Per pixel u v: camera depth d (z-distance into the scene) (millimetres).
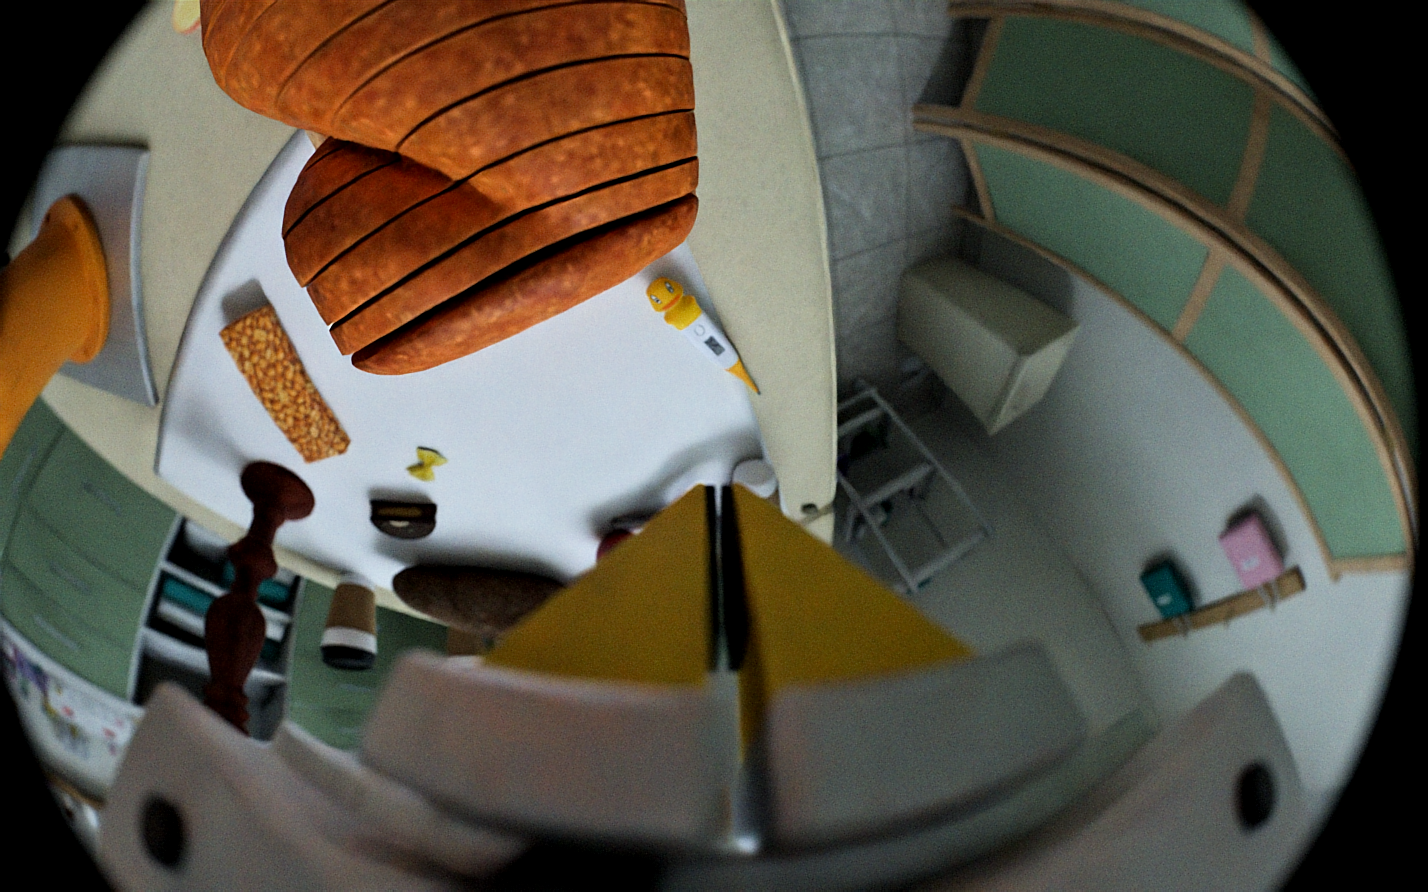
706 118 131
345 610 248
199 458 114
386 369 65
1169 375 438
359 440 190
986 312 806
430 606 286
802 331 270
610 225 73
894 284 1081
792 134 147
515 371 210
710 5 80
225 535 167
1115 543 798
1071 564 1066
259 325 95
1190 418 400
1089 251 465
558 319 195
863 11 348
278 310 105
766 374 294
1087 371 744
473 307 60
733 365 258
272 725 534
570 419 257
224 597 97
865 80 508
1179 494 482
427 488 250
